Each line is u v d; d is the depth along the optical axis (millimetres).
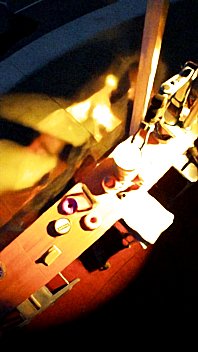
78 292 1850
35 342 1644
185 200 2117
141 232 1221
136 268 1902
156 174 1151
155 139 1219
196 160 1420
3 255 1038
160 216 1255
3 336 1129
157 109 646
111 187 1042
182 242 1954
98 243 2029
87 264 1955
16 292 955
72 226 1069
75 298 1827
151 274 1864
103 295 1822
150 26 627
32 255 1032
